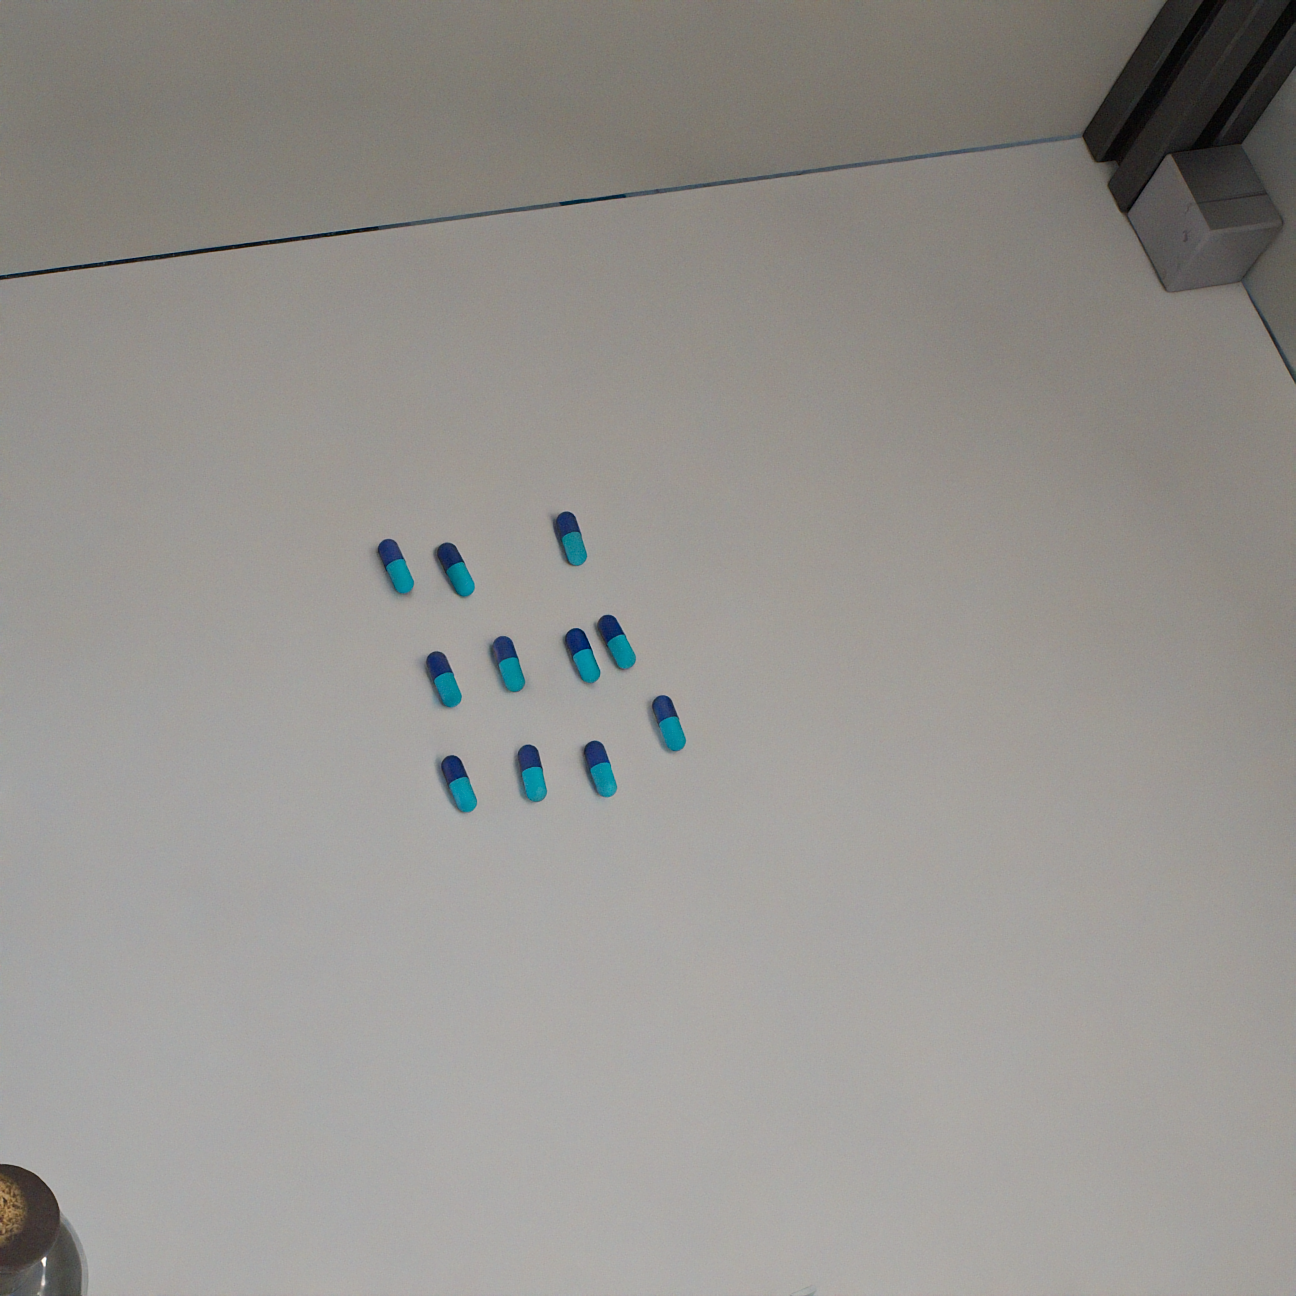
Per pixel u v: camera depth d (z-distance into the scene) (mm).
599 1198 1037
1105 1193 1082
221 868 1054
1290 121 1226
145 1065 1019
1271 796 1168
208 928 1044
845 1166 1063
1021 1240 1067
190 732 1073
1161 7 1221
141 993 1029
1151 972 1123
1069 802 1145
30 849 1041
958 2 1174
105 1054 1017
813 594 1157
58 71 1044
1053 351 1232
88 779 1057
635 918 1083
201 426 1125
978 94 1232
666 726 1111
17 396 1113
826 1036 1082
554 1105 1047
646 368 1182
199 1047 1026
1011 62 1220
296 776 1076
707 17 1133
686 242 1212
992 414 1212
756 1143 1058
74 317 1132
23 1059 1010
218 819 1062
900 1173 1066
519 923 1072
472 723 1101
